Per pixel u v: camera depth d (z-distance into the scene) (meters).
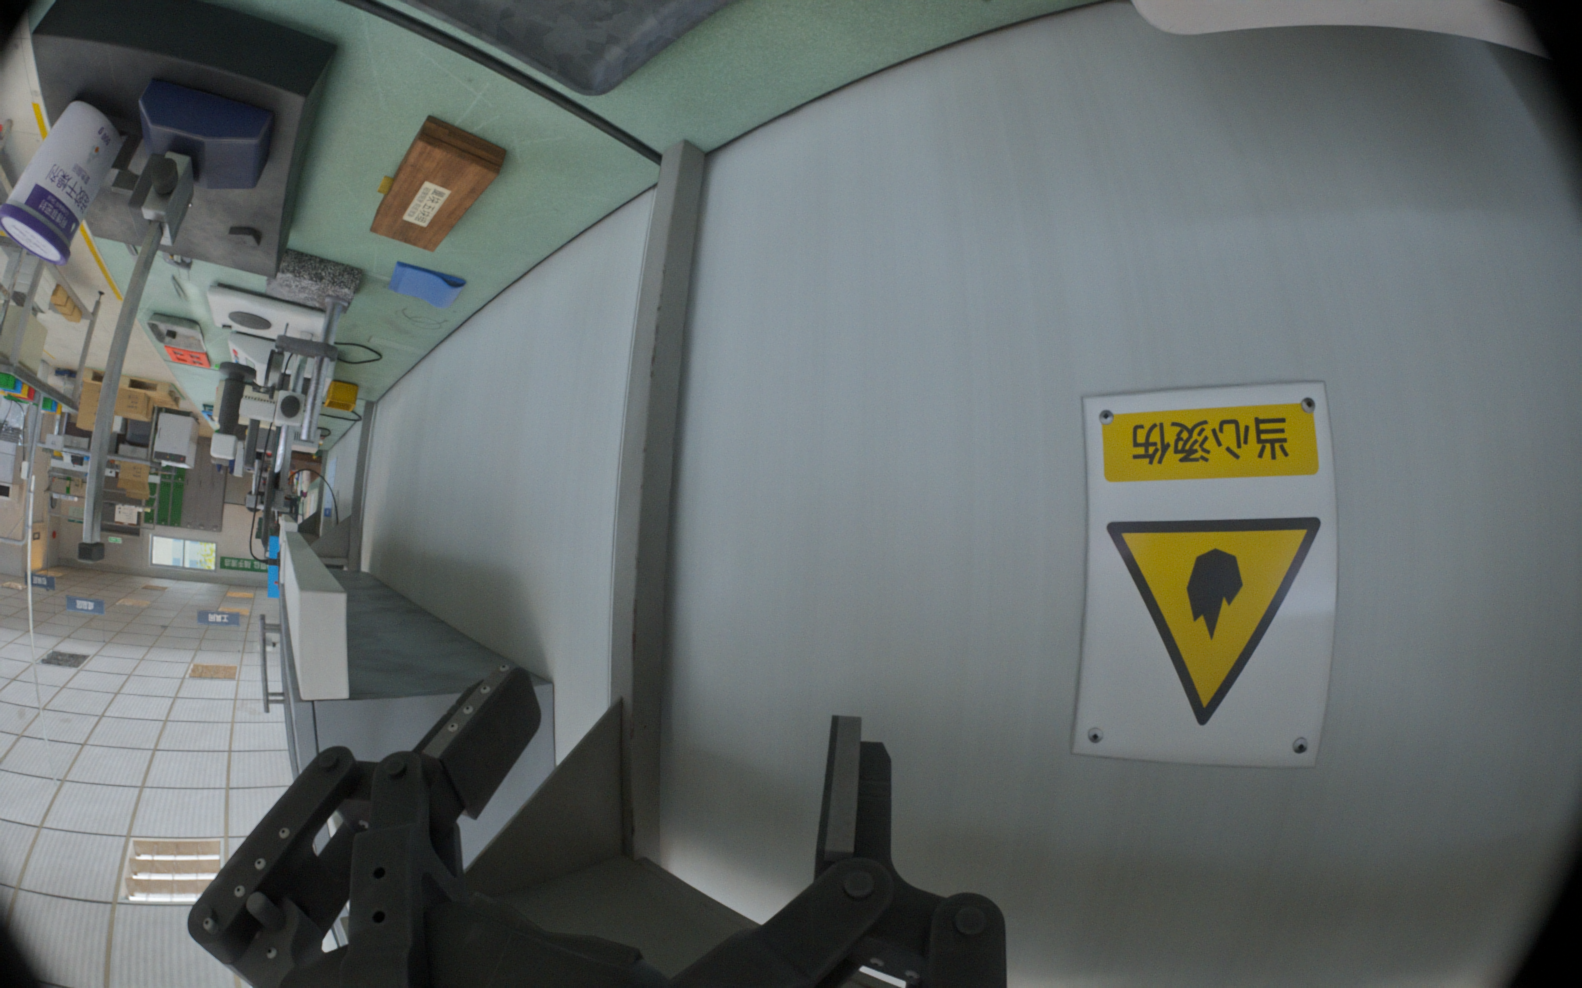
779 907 0.316
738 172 0.432
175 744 1.838
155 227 0.182
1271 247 0.180
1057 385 0.254
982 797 0.249
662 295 0.408
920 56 0.315
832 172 0.364
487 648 0.628
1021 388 0.266
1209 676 0.185
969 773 0.256
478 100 0.348
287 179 0.305
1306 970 0.107
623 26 0.289
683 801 0.385
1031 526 0.256
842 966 0.071
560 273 0.624
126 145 0.153
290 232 0.481
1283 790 0.152
